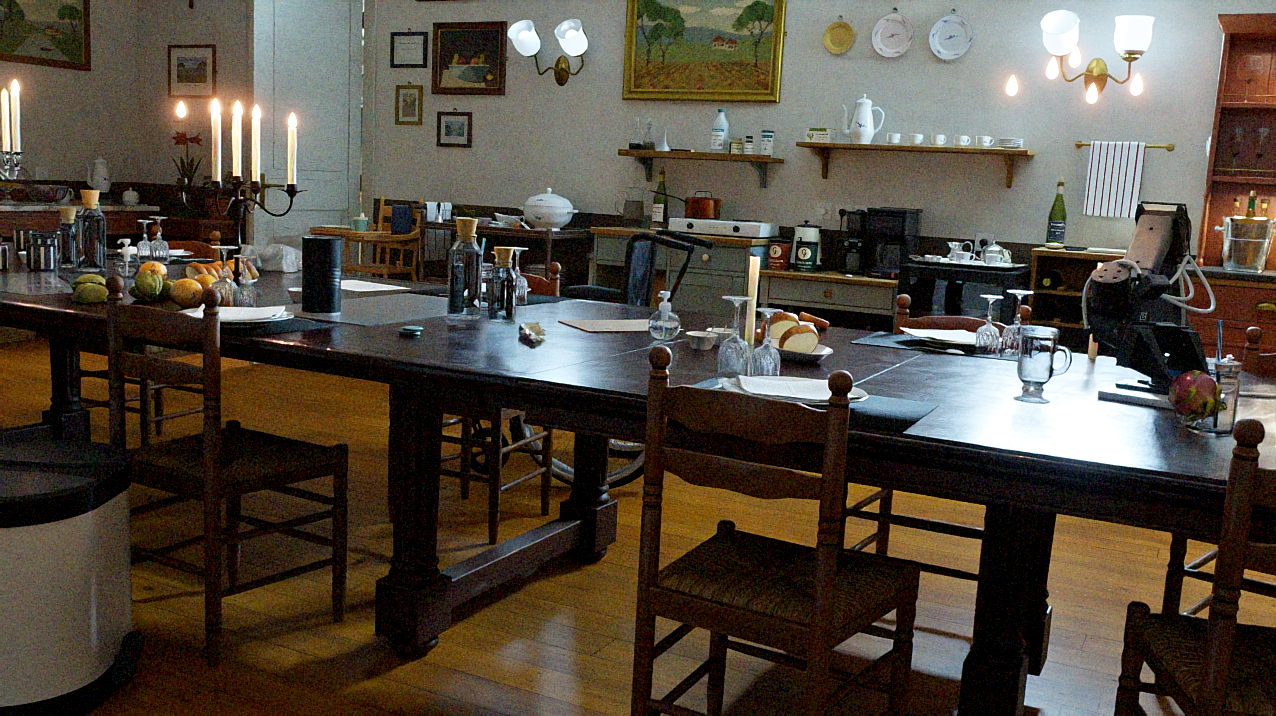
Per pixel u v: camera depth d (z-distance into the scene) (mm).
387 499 4020
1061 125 5207
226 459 2706
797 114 5772
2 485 2251
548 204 6067
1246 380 2710
